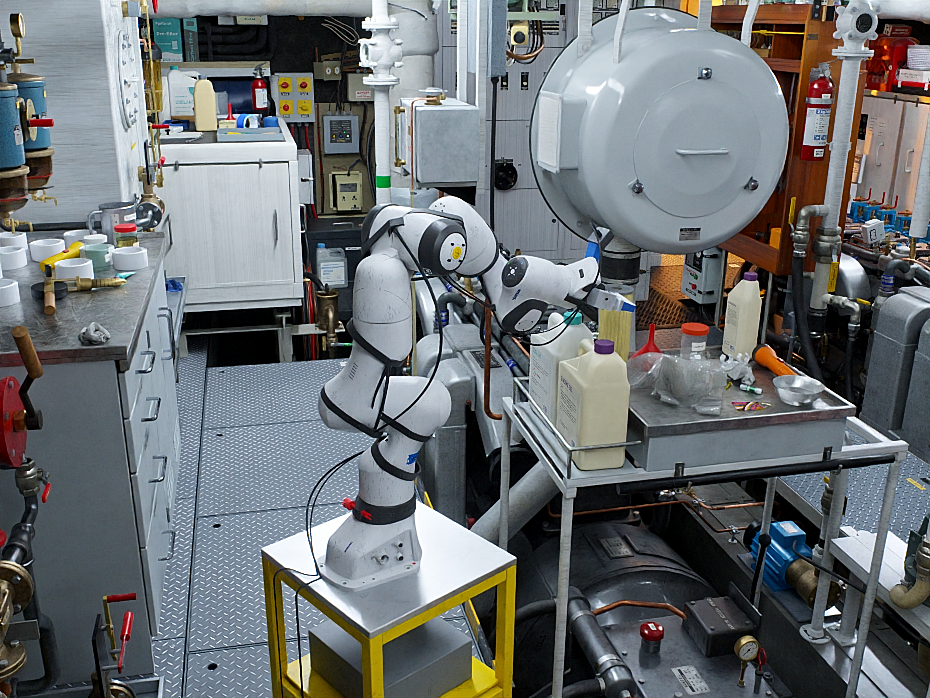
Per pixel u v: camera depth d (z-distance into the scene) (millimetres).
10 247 2781
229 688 2283
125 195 3161
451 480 3217
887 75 5880
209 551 2874
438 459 3179
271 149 4203
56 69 2942
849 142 4169
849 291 4578
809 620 2800
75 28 2916
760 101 2469
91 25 2924
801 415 2103
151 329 2663
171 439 3023
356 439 3656
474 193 3126
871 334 4381
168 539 2717
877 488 3308
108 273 2688
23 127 2572
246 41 5628
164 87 4832
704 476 2064
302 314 5096
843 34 4017
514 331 2022
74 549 2172
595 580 2809
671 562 2981
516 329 2017
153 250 2959
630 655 2538
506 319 1999
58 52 2927
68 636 2242
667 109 2406
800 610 2836
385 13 3579
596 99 2416
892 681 2549
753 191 2552
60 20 2898
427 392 1764
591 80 2496
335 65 5784
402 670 1874
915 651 2673
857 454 2195
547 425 2270
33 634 1651
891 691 2510
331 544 1835
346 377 1745
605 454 2054
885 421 4149
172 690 2272
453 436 3162
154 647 2428
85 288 2512
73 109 2993
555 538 3091
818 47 4160
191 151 4126
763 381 2315
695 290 5329
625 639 2604
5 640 1643
